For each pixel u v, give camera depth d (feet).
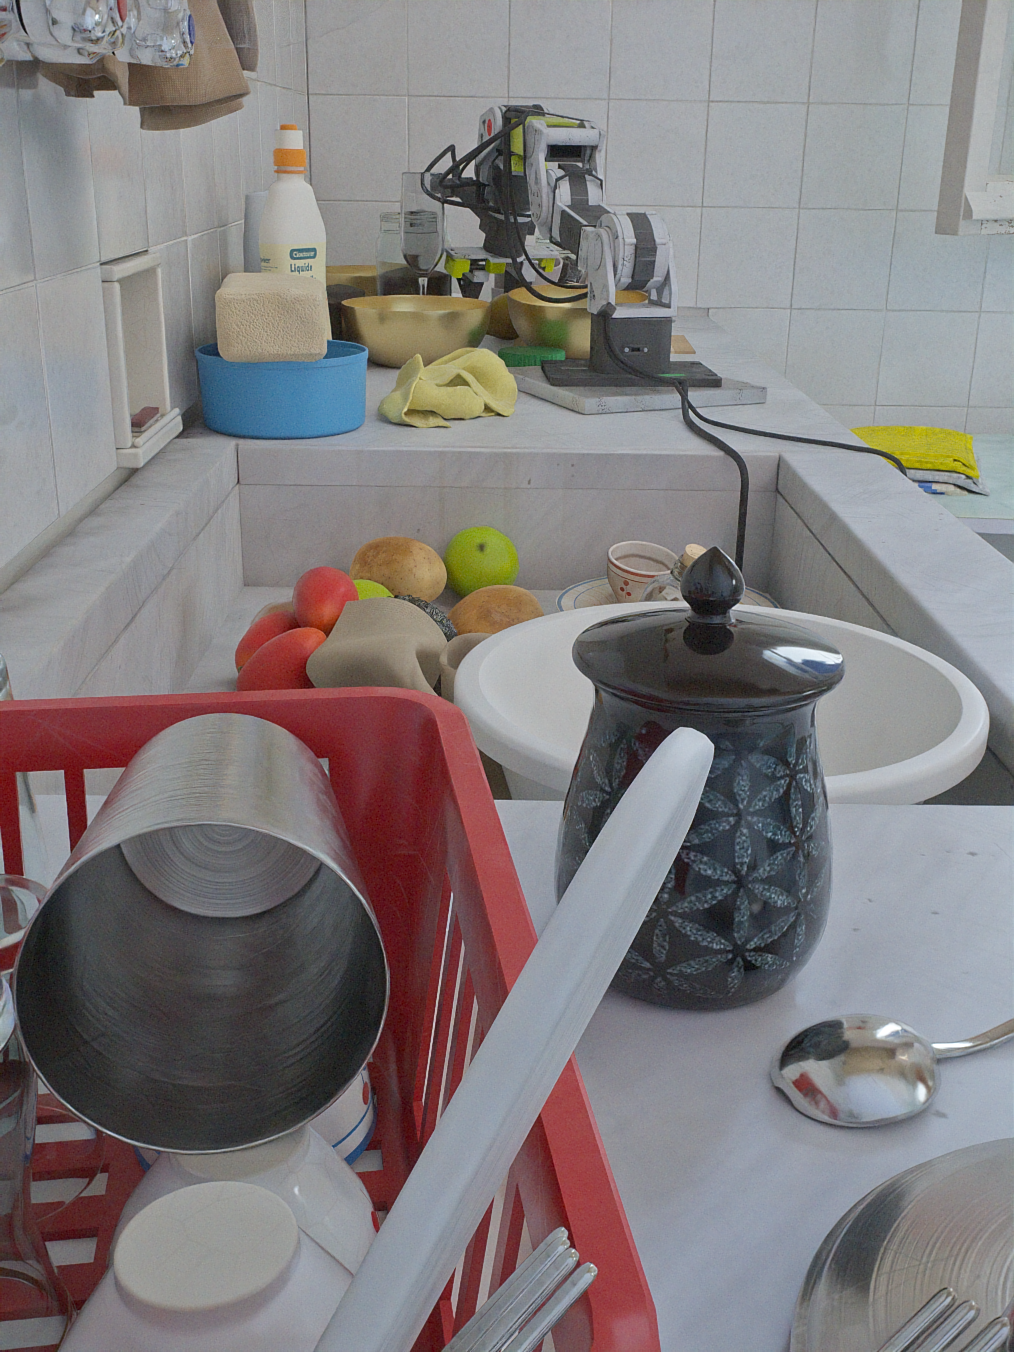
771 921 1.356
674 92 6.938
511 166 5.607
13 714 1.235
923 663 2.422
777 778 1.334
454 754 1.161
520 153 5.507
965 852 1.748
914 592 2.791
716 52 6.874
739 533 4.030
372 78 6.906
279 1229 0.726
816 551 3.585
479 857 0.994
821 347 7.386
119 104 3.469
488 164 5.970
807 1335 0.987
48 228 2.929
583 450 4.063
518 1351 0.357
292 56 6.385
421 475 4.065
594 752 1.392
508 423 4.404
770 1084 1.308
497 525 4.119
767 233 7.179
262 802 0.918
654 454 4.048
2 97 2.650
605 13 6.809
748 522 4.121
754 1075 1.320
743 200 7.121
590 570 4.170
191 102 2.751
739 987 1.380
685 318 7.213
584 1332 0.609
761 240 7.191
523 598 3.448
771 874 1.344
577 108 6.961
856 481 3.722
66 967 0.979
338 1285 0.740
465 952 0.982
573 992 0.301
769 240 7.191
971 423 7.534
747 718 1.295
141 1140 0.914
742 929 1.347
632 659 1.332
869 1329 0.954
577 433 4.268
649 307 4.852
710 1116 1.263
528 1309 0.379
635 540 4.138
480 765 1.145
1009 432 7.553
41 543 2.980
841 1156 1.216
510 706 2.467
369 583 3.499
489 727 2.118
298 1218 0.915
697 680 1.291
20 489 2.780
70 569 2.802
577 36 6.845
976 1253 1.002
